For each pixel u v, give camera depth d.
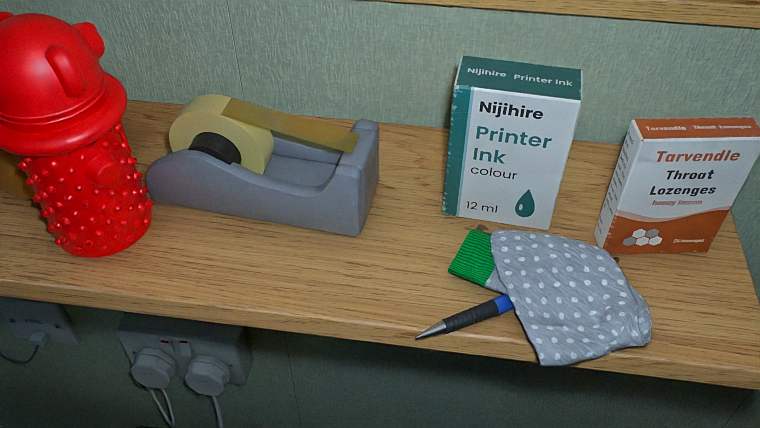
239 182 0.429
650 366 0.384
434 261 0.428
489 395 0.831
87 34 0.369
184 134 0.438
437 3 0.456
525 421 0.863
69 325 0.841
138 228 0.436
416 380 0.830
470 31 0.483
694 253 0.434
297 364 0.844
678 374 0.386
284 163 0.461
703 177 0.386
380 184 0.479
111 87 0.388
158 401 0.934
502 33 0.481
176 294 0.409
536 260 0.405
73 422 1.068
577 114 0.378
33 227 0.448
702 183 0.389
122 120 0.530
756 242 0.588
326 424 0.948
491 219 0.450
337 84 0.533
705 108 0.500
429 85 0.521
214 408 0.963
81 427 1.077
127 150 0.414
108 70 0.556
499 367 0.784
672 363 0.379
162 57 0.539
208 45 0.524
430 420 0.897
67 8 0.519
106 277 0.419
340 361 0.824
